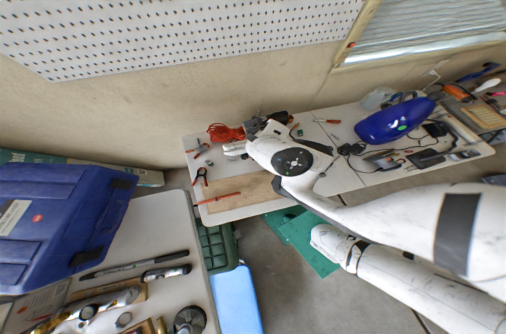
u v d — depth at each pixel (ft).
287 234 2.194
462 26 2.321
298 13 1.491
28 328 1.533
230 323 3.216
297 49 1.923
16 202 1.207
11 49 1.247
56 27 1.187
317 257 2.074
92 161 3.289
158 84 1.932
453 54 2.764
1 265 1.020
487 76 3.466
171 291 1.868
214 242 2.920
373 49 2.310
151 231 2.152
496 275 0.295
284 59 2.019
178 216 2.236
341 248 1.173
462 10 2.072
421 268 0.851
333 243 1.652
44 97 1.746
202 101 2.401
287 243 4.145
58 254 1.113
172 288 1.880
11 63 1.378
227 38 1.555
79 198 1.227
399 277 0.863
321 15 1.557
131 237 2.121
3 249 1.061
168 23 1.326
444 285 0.724
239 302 3.293
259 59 1.931
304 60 2.111
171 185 4.886
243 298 3.295
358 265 1.021
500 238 0.292
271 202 2.316
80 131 2.397
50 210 1.179
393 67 2.714
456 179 4.938
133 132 2.732
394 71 2.832
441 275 0.781
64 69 1.477
